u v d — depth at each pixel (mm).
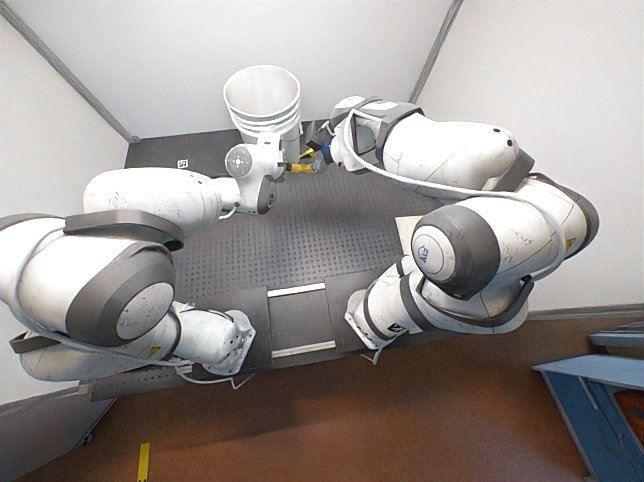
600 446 1134
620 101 508
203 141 1238
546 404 1376
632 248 522
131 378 806
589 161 574
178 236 303
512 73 730
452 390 1401
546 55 633
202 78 1009
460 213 237
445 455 1280
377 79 1138
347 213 1069
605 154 544
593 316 588
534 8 646
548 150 660
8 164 687
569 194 255
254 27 872
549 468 1261
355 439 1305
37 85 802
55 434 1050
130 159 1186
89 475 1239
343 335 840
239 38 896
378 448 1290
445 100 1041
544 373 1418
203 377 811
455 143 271
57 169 830
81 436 1222
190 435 1308
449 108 1023
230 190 563
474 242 219
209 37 879
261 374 1428
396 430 1322
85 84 961
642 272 512
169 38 863
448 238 232
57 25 784
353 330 847
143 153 1205
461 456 1279
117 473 1243
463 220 230
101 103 1042
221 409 1356
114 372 318
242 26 863
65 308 207
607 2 507
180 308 520
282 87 973
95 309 206
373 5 866
